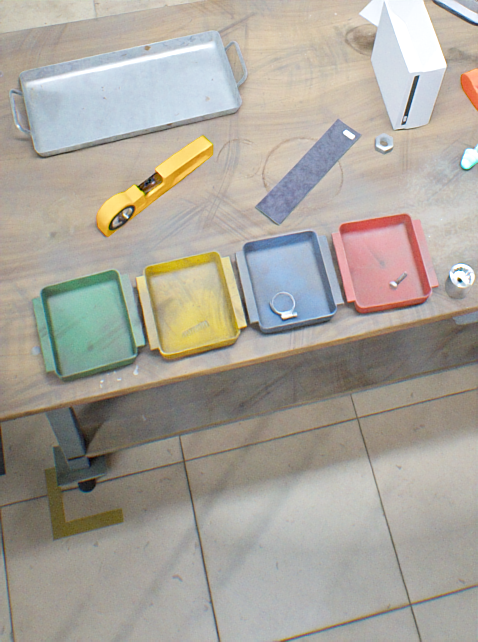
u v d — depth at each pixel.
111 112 1.923
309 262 1.793
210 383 2.239
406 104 1.874
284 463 2.454
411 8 1.861
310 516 2.396
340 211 1.853
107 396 1.670
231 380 2.246
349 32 2.057
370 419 2.522
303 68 2.007
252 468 2.443
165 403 2.210
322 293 1.765
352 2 2.098
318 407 2.528
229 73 1.964
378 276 1.789
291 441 2.481
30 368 1.669
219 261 1.757
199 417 2.200
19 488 2.385
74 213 1.815
